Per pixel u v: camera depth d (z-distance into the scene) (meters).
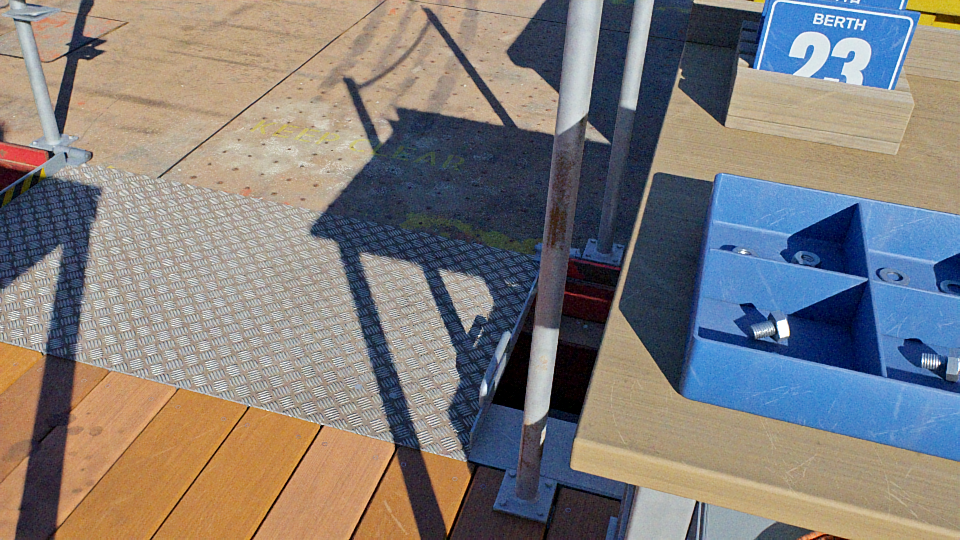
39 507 1.369
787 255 0.607
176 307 1.791
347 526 1.371
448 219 2.145
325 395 1.602
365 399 1.599
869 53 0.742
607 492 1.455
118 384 1.606
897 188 0.707
